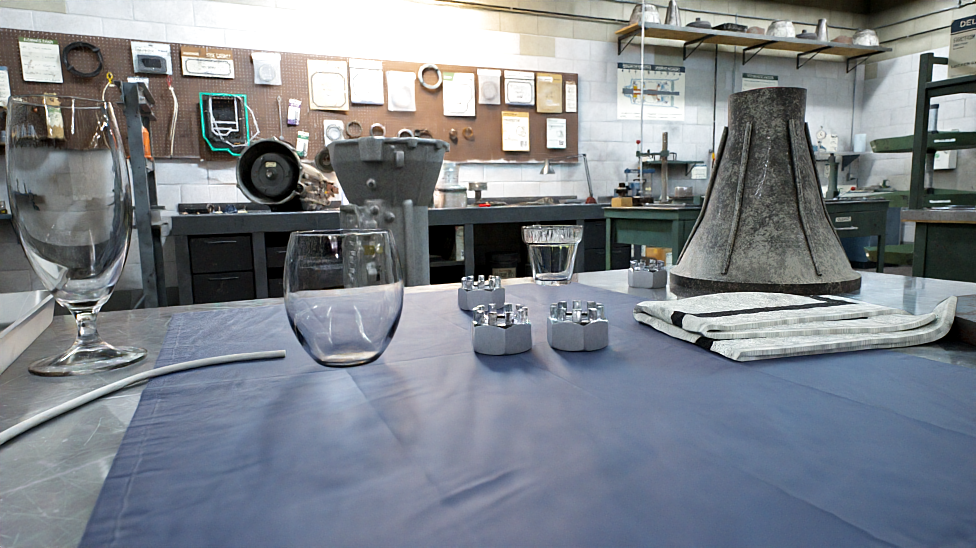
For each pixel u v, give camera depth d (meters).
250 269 4.250
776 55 7.402
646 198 3.812
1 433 0.332
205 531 0.236
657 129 6.813
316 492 0.265
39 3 4.486
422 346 0.518
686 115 6.954
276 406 0.376
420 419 0.348
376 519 0.241
